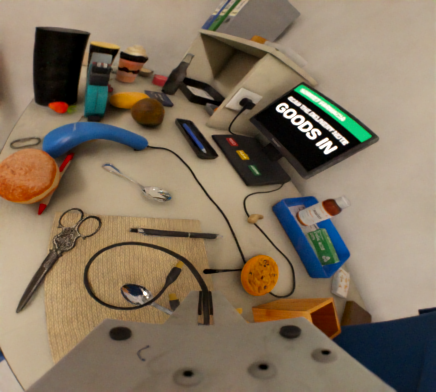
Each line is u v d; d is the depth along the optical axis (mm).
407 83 243
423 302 253
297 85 385
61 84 223
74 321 119
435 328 83
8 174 127
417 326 104
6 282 106
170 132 405
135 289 172
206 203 322
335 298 331
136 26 400
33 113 232
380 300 348
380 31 215
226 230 306
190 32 498
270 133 452
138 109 300
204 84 768
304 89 374
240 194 386
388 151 335
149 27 422
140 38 464
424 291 260
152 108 308
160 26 432
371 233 390
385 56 248
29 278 123
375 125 343
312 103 368
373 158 368
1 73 317
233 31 383
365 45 269
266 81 386
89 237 186
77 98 318
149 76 608
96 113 286
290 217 365
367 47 268
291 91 398
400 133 301
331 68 374
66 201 198
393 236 344
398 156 318
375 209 380
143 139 296
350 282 399
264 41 367
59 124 254
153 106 306
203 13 408
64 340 99
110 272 175
